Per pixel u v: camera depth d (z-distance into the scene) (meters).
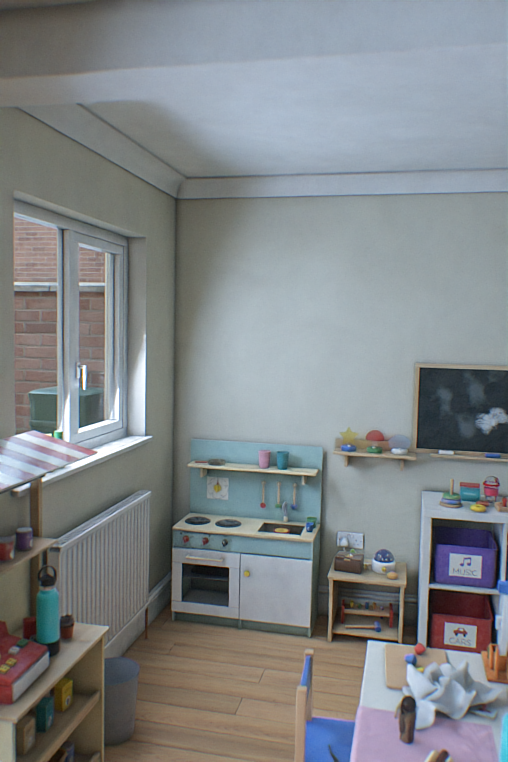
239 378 3.873
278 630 3.610
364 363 3.706
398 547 3.738
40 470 2.025
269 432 3.856
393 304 3.648
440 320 3.599
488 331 3.548
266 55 1.647
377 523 3.754
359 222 3.657
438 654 2.238
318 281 3.730
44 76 1.786
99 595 2.879
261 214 3.775
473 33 1.538
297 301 3.765
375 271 3.657
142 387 3.530
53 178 2.550
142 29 1.712
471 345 3.572
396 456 3.555
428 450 3.645
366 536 3.774
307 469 3.748
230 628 3.648
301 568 3.519
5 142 2.243
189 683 3.075
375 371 3.696
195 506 3.955
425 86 2.287
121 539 3.067
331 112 2.582
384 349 3.676
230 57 1.667
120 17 1.723
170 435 3.937
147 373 3.550
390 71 1.698
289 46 1.633
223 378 3.895
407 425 3.678
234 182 3.748
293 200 3.729
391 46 1.580
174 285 3.904
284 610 3.556
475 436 3.590
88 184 2.825
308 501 3.799
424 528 3.287
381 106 2.500
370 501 3.754
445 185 3.528
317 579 3.764
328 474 3.797
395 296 3.642
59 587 2.541
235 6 1.655
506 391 3.538
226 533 3.602
